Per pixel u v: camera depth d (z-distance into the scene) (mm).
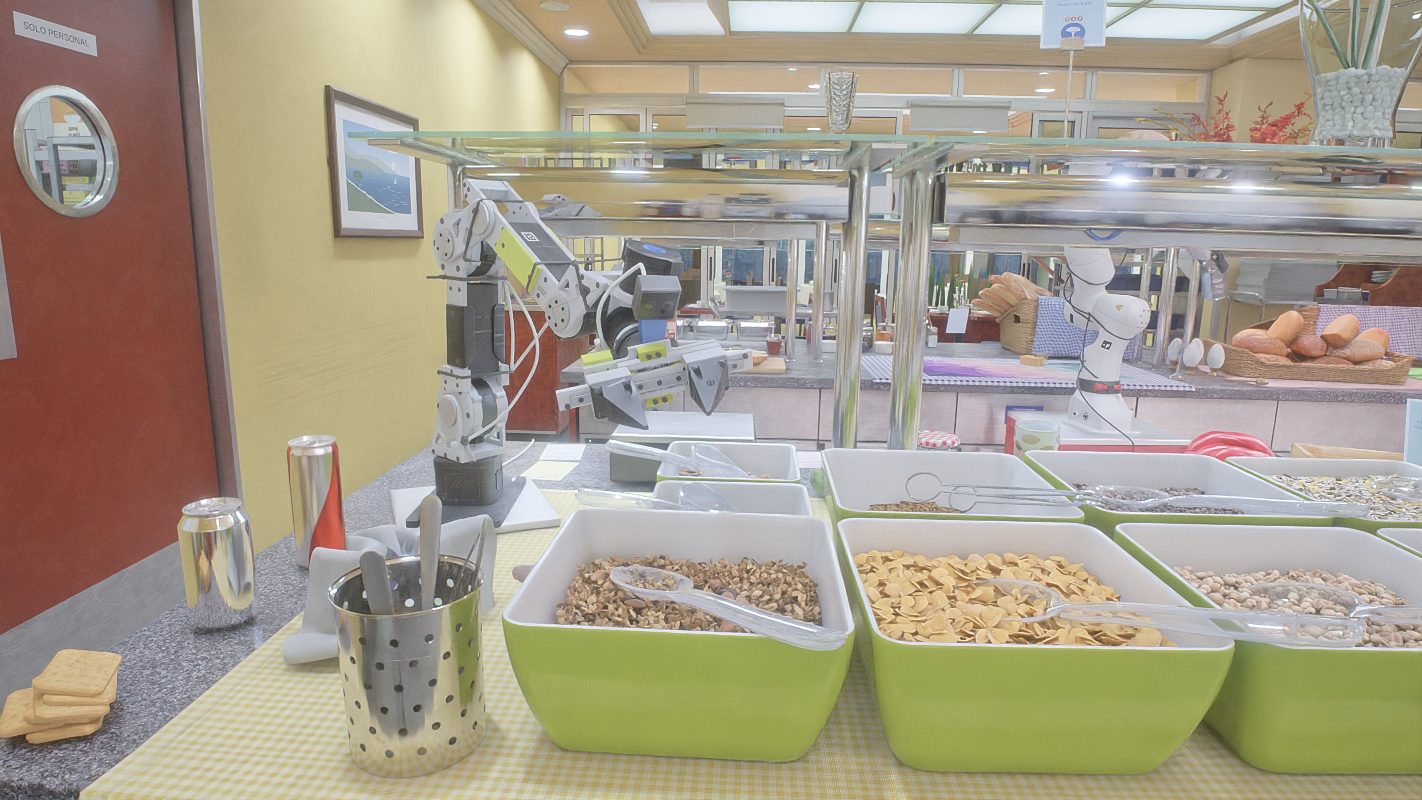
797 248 2853
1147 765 584
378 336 3768
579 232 1282
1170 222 1170
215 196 2565
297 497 929
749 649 560
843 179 1183
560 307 913
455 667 585
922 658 550
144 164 2319
